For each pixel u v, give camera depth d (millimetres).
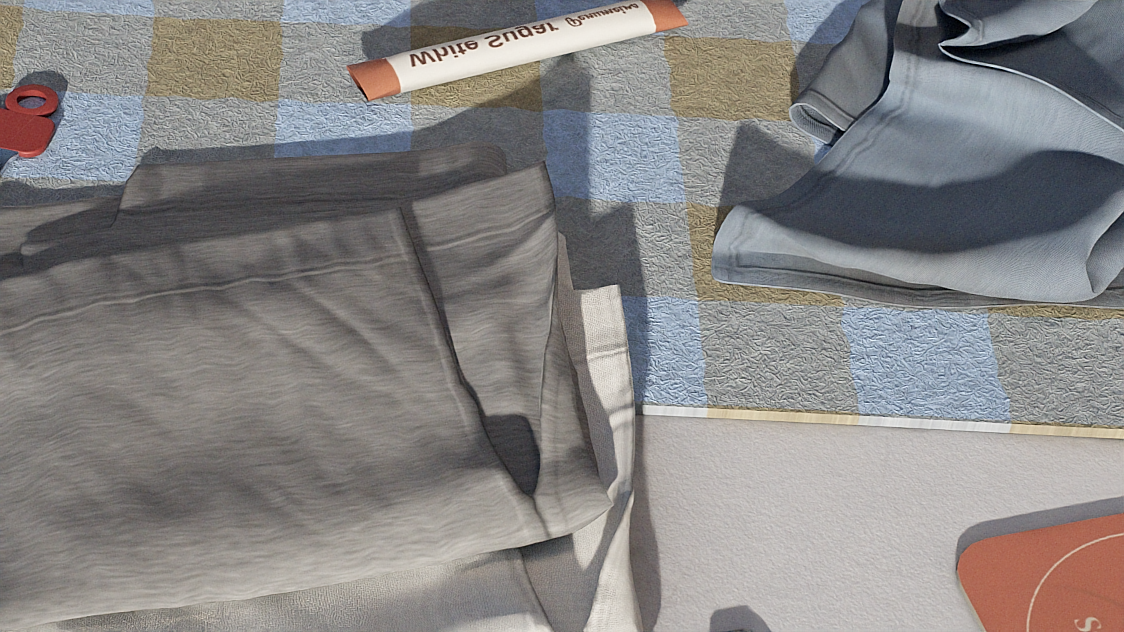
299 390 514
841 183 606
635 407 541
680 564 509
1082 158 609
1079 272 563
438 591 484
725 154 614
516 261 551
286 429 506
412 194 582
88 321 526
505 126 616
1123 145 604
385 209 572
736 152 615
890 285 577
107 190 583
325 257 550
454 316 537
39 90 608
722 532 517
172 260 546
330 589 484
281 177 587
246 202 576
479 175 582
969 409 547
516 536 490
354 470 499
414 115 616
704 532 516
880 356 559
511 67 635
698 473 530
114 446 499
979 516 526
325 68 629
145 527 481
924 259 568
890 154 614
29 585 470
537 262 548
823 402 546
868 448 540
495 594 482
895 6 662
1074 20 643
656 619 496
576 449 505
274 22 643
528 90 628
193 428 505
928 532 521
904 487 532
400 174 590
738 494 526
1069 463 541
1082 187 597
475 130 613
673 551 511
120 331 523
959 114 623
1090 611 505
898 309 572
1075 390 555
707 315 565
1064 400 552
